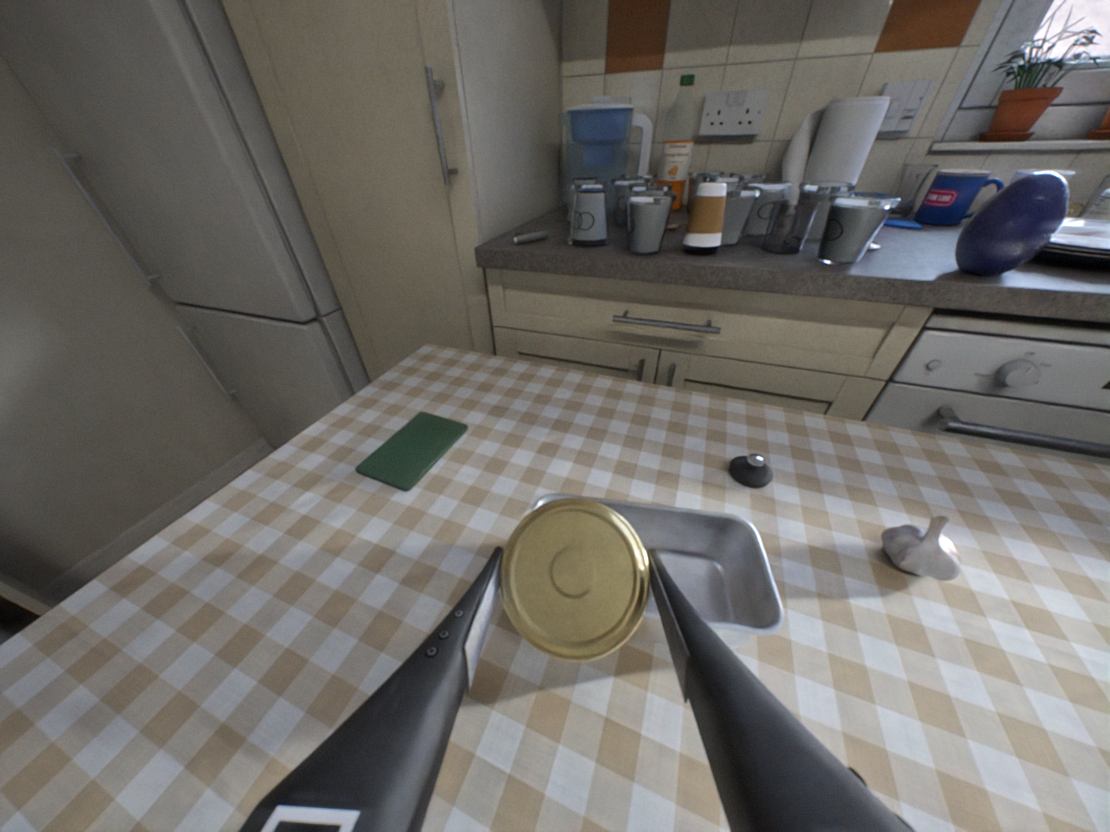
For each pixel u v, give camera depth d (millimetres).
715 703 99
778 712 95
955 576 363
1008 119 802
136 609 380
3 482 965
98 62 749
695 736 290
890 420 685
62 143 948
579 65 981
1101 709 298
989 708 300
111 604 385
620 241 751
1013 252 489
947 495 472
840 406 704
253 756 287
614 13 901
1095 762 273
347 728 93
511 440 577
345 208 871
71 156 916
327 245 945
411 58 644
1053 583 379
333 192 856
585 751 285
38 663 343
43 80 826
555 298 786
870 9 767
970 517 445
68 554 1102
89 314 1048
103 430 1121
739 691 101
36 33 760
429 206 794
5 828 260
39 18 736
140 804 268
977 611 359
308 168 840
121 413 1151
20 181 901
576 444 566
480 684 321
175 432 1289
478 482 508
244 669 335
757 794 78
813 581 387
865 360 642
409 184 781
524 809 261
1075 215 790
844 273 556
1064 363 546
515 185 894
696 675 110
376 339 1101
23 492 999
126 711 312
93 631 364
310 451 567
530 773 276
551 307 802
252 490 507
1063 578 383
